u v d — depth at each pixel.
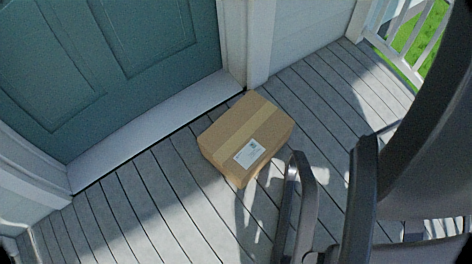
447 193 0.232
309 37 1.120
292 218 0.854
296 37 1.060
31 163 0.670
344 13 1.145
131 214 0.874
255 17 0.763
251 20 0.783
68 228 0.824
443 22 0.676
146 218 0.868
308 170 0.646
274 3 0.756
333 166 0.954
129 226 0.849
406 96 1.105
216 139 0.851
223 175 0.951
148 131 1.050
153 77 0.960
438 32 0.735
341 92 1.124
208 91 1.141
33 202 0.724
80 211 0.869
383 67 1.207
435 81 0.195
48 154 0.834
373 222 0.232
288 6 0.844
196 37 0.936
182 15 0.820
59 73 0.642
